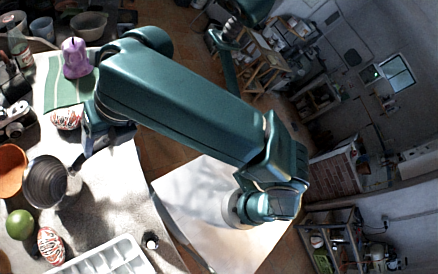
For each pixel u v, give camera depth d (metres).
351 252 1.572
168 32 1.730
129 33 0.088
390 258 0.995
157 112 0.086
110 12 0.436
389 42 1.715
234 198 0.463
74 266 0.147
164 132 0.099
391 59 1.871
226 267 0.390
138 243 0.266
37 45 0.186
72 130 0.250
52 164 0.179
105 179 0.275
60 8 0.261
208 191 0.466
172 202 0.386
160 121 0.091
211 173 0.498
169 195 0.389
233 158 0.116
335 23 2.174
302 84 3.002
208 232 0.410
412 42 1.355
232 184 0.530
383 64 1.998
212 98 0.105
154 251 0.280
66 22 0.287
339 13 1.913
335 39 2.352
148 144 1.145
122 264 0.208
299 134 2.702
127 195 0.296
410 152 1.234
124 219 0.270
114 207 0.266
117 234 0.246
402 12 1.093
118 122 0.145
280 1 1.510
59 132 0.225
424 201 0.926
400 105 1.881
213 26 1.918
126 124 0.158
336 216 1.687
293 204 0.194
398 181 1.241
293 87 3.219
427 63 1.272
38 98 0.193
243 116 0.115
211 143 0.105
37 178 0.143
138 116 0.088
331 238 1.461
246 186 0.457
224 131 0.097
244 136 0.103
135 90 0.074
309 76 2.950
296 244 1.676
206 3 2.483
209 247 0.391
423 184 0.933
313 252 1.675
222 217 0.456
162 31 0.112
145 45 0.095
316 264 1.621
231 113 0.108
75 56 0.231
